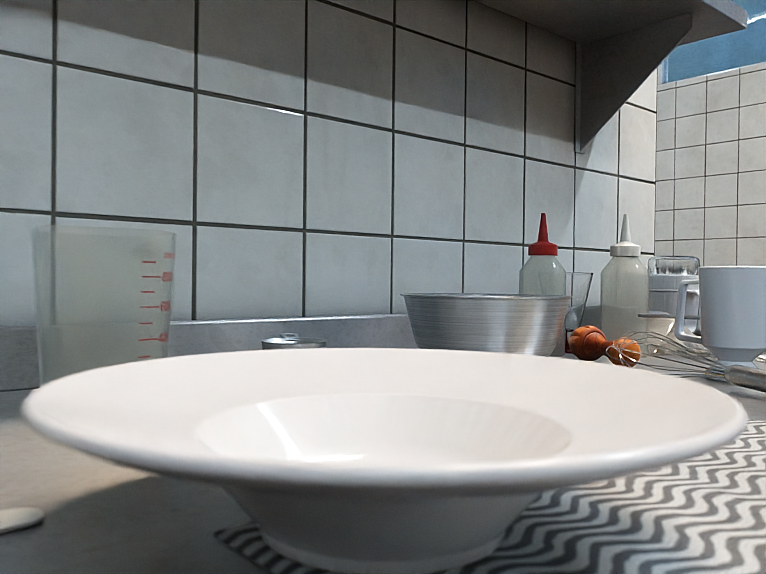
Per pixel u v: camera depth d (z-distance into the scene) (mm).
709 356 978
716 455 430
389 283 975
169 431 272
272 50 844
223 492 347
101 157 712
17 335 647
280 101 852
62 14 685
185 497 339
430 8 1019
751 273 743
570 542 281
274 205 849
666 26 1146
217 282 801
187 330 758
